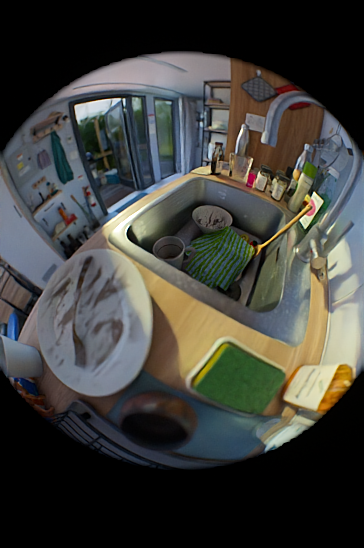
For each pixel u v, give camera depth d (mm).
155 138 1736
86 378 91
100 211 1790
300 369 86
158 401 70
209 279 354
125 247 238
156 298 183
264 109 243
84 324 147
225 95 660
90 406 65
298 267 203
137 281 175
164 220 391
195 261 394
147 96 843
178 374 121
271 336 139
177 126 1865
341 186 129
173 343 147
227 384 88
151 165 2149
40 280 897
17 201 377
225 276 349
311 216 220
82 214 1515
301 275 192
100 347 131
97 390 81
